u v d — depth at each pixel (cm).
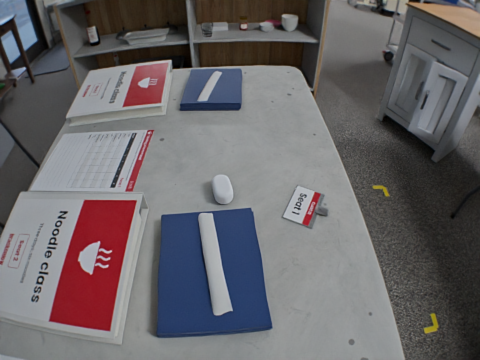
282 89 88.6
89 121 79.4
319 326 42.4
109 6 187.8
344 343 40.3
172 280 45.6
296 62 233.0
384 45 317.6
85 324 39.2
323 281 47.5
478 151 184.1
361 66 268.3
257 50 224.7
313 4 183.3
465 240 133.6
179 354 40.0
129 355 39.5
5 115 227.8
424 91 152.2
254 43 220.0
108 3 185.9
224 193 56.9
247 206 58.5
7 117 224.9
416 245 133.9
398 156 178.2
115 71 90.9
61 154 70.4
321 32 176.3
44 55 325.2
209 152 69.2
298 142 71.3
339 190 60.9
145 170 65.6
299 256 50.9
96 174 65.1
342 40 317.7
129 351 40.0
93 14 190.6
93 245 47.6
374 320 42.4
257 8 198.0
